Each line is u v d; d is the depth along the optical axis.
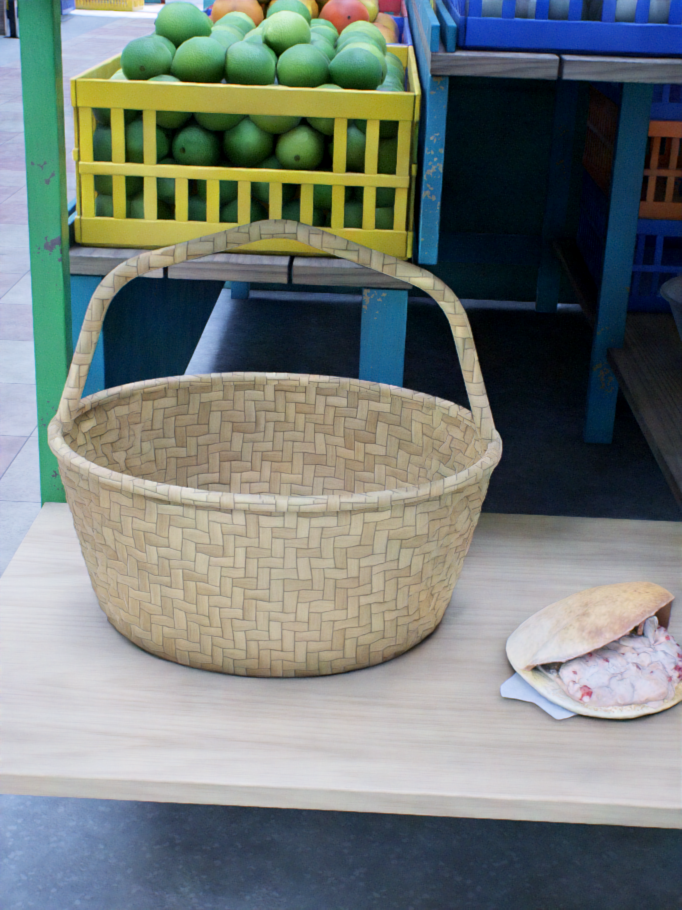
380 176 1.328
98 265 1.338
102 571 1.042
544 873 1.216
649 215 2.301
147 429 1.172
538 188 2.939
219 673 1.044
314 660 1.025
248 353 2.605
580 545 1.282
